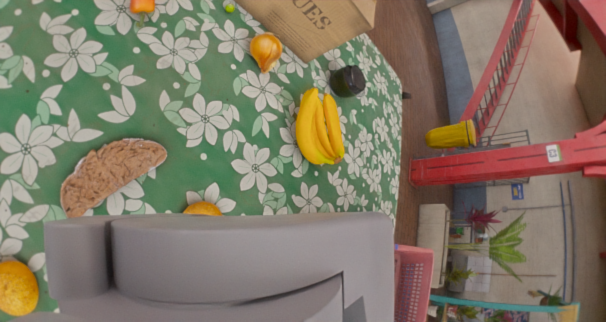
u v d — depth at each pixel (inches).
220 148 16.31
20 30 6.70
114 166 10.78
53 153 8.64
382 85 37.13
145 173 12.46
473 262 173.52
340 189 25.55
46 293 7.15
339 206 25.11
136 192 11.94
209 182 15.43
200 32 15.73
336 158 20.50
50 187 8.38
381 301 2.42
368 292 2.18
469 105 185.31
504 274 147.95
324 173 23.91
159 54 13.46
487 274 159.55
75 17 9.20
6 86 6.47
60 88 8.92
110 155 10.70
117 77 11.46
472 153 99.71
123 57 11.71
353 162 27.95
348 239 2.00
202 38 15.84
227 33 17.46
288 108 21.44
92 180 9.80
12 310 4.95
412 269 25.47
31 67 7.53
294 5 17.34
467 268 175.32
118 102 11.51
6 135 6.62
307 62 23.43
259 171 18.45
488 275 158.51
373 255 2.35
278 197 19.50
